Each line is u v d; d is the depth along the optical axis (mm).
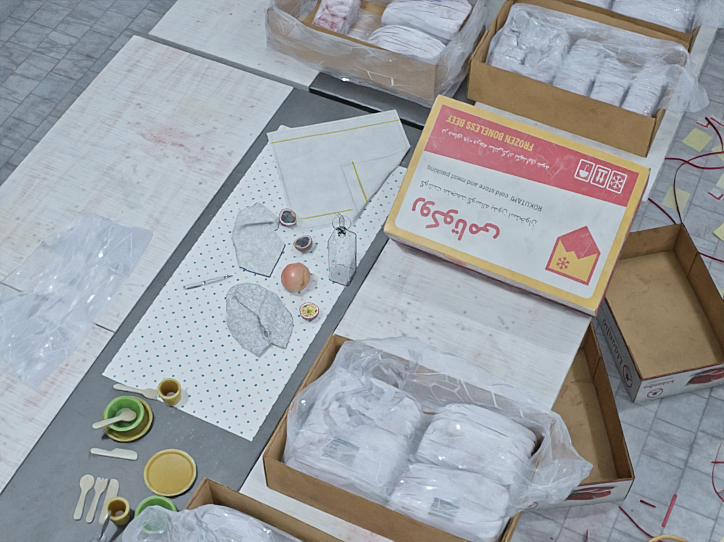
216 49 3644
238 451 2780
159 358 2940
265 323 2960
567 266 2891
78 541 2639
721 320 3915
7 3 5015
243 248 3136
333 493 2569
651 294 4093
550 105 3358
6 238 3186
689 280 4121
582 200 2904
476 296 3051
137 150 3382
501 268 2929
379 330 2989
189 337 2978
